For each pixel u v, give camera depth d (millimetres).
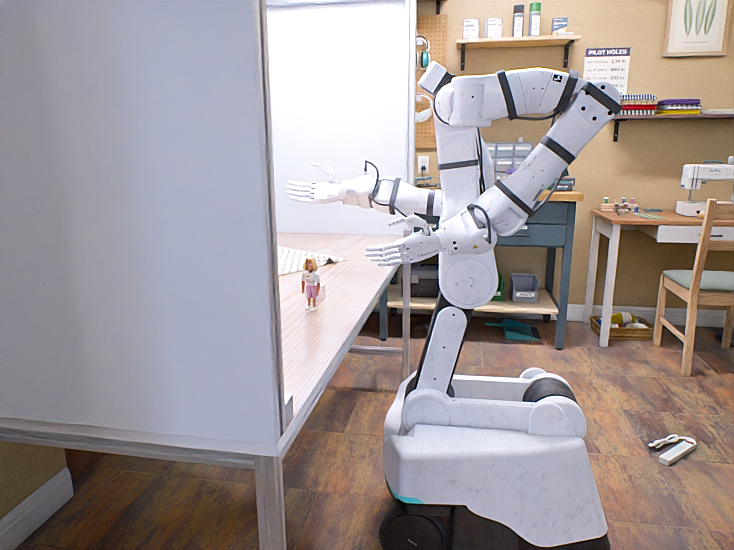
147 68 643
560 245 2967
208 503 1800
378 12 2256
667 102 3090
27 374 788
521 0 3253
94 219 706
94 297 734
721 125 3227
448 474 1407
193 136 653
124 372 754
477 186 1427
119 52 645
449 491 1412
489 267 1424
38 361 779
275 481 771
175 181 671
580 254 3550
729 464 1988
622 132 3331
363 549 1589
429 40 3374
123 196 690
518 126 3428
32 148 698
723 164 3085
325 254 2039
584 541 1458
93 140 679
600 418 2339
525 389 1662
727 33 3087
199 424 751
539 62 3318
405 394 1638
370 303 1422
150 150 667
